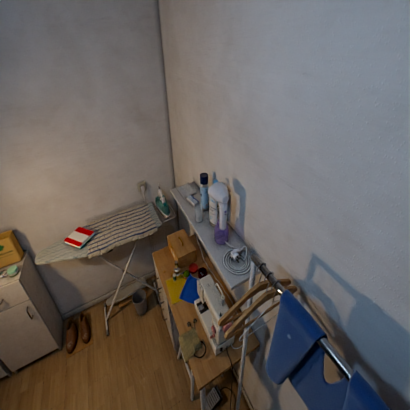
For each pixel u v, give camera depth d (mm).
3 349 1813
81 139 1769
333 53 577
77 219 2008
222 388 1820
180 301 1567
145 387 1859
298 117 721
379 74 496
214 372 1227
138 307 2262
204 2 1079
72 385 1897
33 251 1934
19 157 1622
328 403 629
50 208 1862
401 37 449
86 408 1772
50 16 1410
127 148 1971
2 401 1837
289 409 1183
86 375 1949
